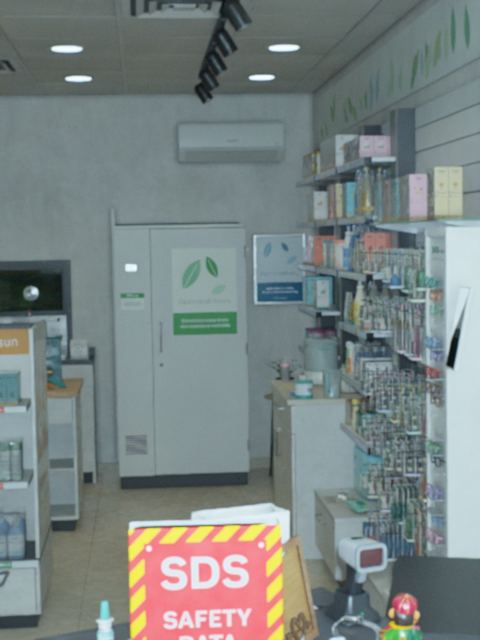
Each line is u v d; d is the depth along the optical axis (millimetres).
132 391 8392
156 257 8342
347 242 6303
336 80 7932
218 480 8529
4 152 8841
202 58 7189
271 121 8830
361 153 5797
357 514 5892
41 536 5575
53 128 8859
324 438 6498
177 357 8403
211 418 8453
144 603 1987
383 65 6383
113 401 9037
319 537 6353
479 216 4562
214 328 8411
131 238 8318
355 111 7235
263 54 7069
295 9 5686
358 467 6296
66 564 6529
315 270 7230
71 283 8949
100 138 8894
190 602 1992
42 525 5637
